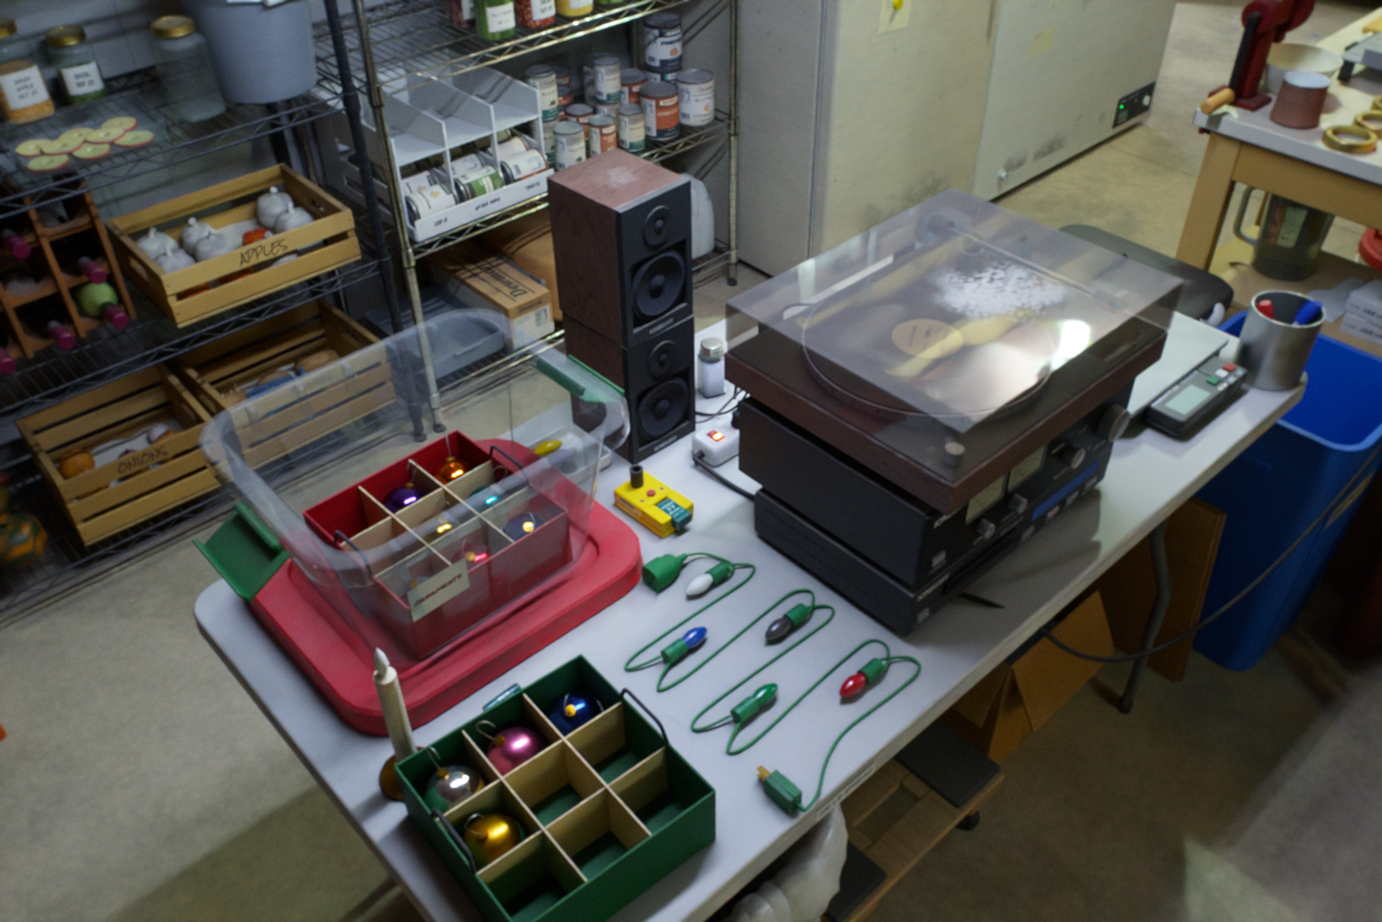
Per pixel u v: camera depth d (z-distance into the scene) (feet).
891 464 4.180
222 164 8.868
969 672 4.504
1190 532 6.481
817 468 4.536
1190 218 7.723
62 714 7.451
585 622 4.726
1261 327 5.726
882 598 4.584
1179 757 7.072
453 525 4.729
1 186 7.428
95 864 6.620
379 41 9.269
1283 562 6.875
